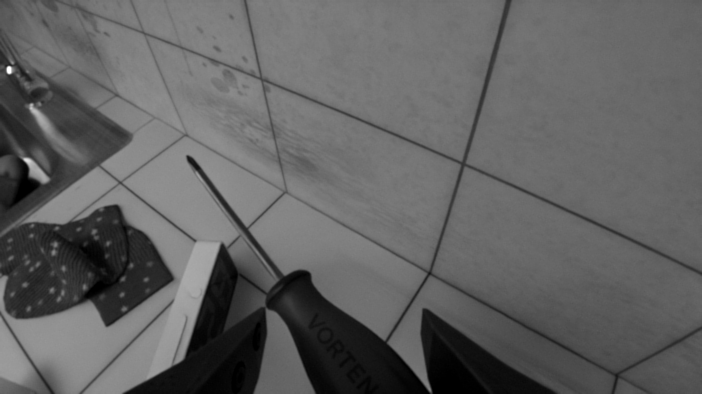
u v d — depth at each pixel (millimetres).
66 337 341
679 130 163
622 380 305
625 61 160
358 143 319
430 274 385
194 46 371
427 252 366
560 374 312
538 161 225
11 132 741
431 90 239
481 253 317
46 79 657
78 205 453
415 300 365
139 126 554
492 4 181
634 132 177
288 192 462
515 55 191
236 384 91
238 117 413
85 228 417
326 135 338
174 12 352
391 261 394
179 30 368
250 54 325
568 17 163
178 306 293
